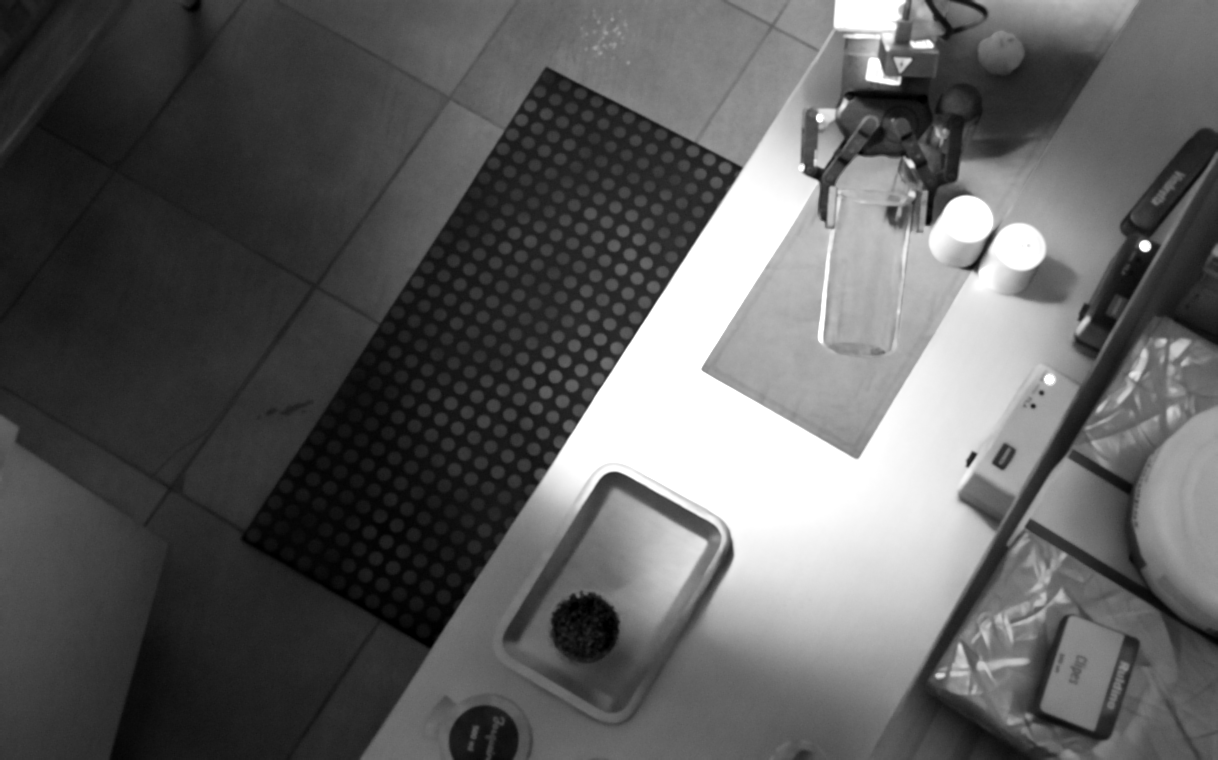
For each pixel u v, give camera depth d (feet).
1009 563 3.496
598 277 9.512
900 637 6.067
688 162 9.697
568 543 6.147
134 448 9.296
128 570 8.400
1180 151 6.546
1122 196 6.523
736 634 6.079
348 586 9.047
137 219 9.670
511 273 9.527
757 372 6.348
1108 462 3.551
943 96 6.253
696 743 5.975
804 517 6.194
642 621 6.091
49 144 9.807
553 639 5.728
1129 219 6.402
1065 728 3.401
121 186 9.728
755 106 9.805
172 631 9.015
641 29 9.955
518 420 9.287
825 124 4.954
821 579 6.129
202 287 9.550
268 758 8.823
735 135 9.757
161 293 9.544
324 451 9.256
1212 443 3.347
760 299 6.429
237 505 9.197
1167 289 3.862
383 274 9.556
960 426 6.280
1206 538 3.298
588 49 9.925
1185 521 3.304
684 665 6.051
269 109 9.849
